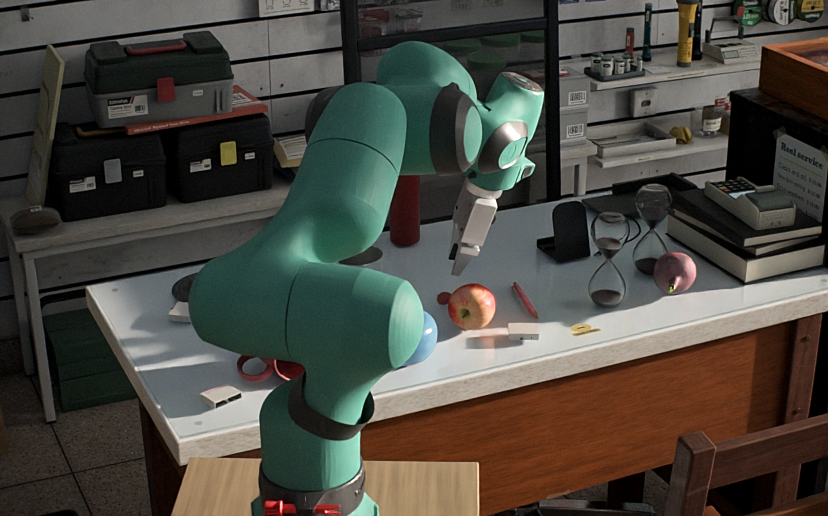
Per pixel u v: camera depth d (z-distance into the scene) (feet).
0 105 11.152
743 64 13.369
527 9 9.361
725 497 9.730
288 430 4.911
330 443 4.943
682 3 12.940
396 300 4.706
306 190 4.990
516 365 7.094
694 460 5.372
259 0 11.708
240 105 11.292
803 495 8.869
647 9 13.197
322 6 11.969
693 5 12.952
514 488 7.475
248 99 11.439
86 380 11.475
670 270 7.668
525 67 9.486
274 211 11.506
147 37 11.486
